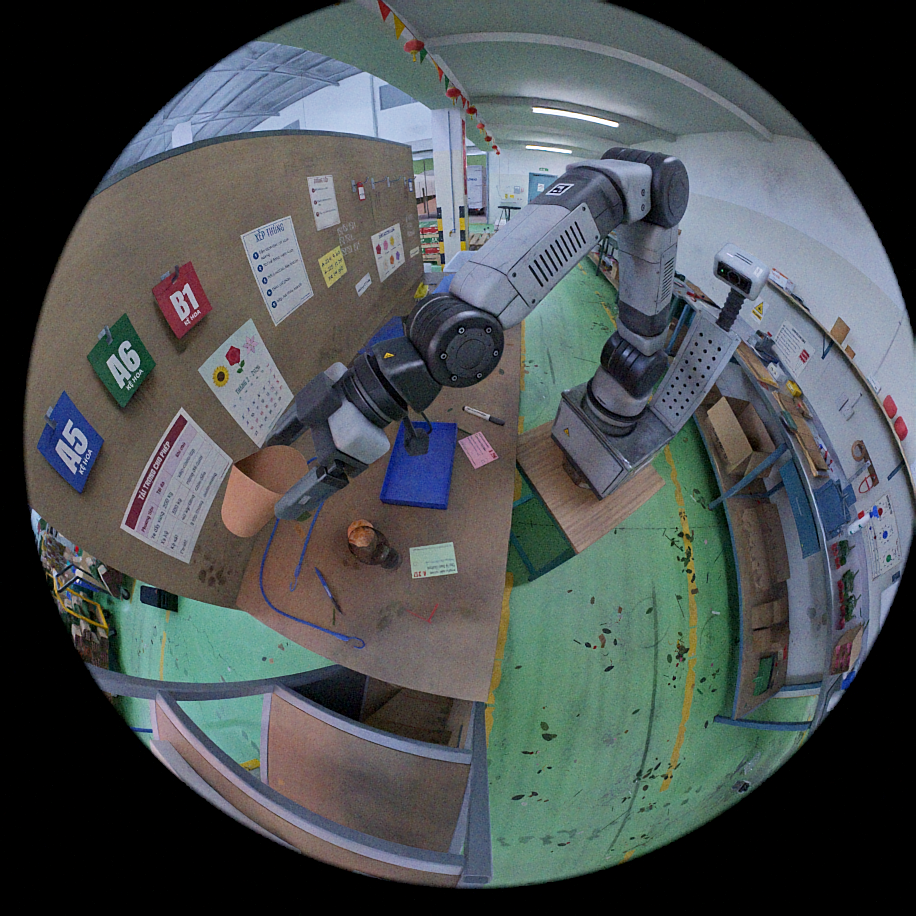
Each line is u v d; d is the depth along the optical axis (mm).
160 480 272
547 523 1410
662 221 184
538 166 5576
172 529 289
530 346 2439
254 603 444
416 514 627
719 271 235
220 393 437
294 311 645
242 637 875
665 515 1373
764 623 567
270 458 242
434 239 3846
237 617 948
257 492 179
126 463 185
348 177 630
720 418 1359
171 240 173
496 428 786
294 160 368
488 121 2537
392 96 3421
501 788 464
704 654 775
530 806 348
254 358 531
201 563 355
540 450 808
